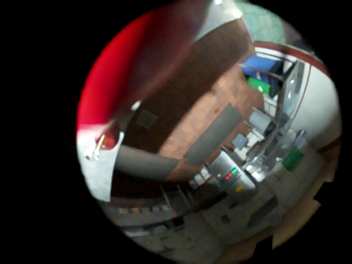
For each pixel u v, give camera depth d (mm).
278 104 2196
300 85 1099
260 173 2506
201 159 2527
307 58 579
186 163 2233
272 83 1147
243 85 1747
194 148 2048
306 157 1867
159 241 1040
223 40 963
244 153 2994
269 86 1323
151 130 1221
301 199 1436
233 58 1239
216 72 1261
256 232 1716
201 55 985
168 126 1361
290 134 2369
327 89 564
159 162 1670
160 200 2143
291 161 1863
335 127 688
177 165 2072
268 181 2296
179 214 1689
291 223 943
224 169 2438
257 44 1141
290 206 1594
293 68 795
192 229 1996
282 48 838
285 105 1369
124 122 221
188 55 907
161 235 1253
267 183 2289
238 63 1348
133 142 1127
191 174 2765
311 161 1687
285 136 2446
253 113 2610
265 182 2300
